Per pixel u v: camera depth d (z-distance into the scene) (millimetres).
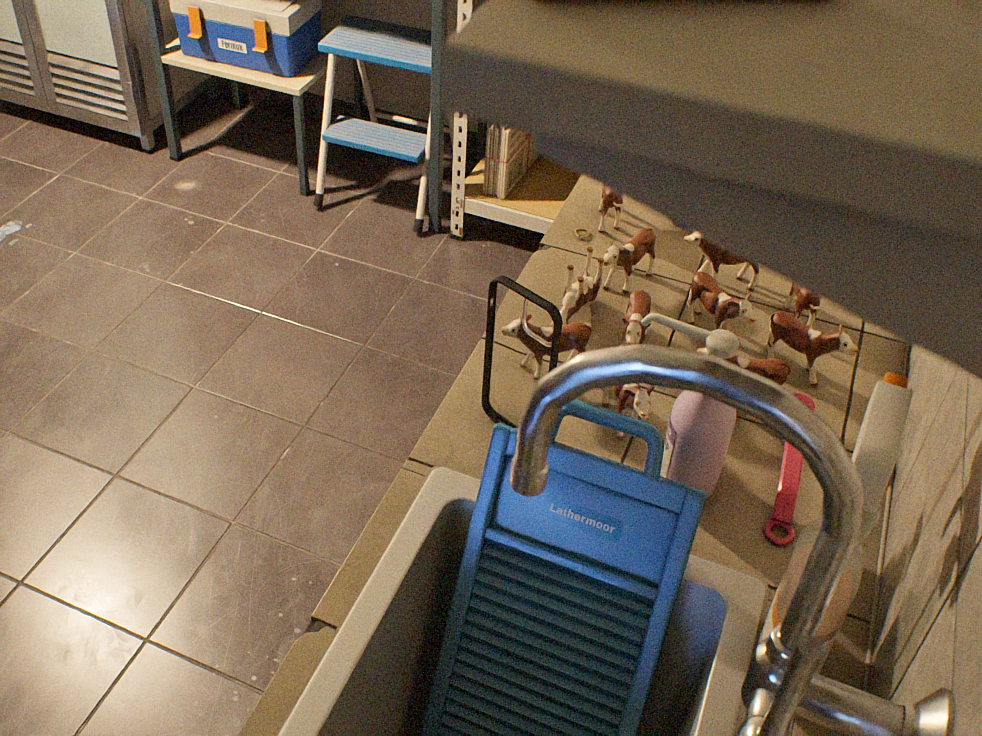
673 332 1134
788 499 927
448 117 2880
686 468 909
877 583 880
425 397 2317
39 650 1813
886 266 211
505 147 2586
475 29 220
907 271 210
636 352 496
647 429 865
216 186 2960
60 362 2381
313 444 2201
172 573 1942
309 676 806
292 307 2550
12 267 2651
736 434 1016
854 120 193
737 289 1193
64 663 1795
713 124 200
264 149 3122
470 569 934
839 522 497
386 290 2609
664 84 202
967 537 636
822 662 769
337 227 2817
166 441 2199
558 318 887
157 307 2539
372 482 2123
